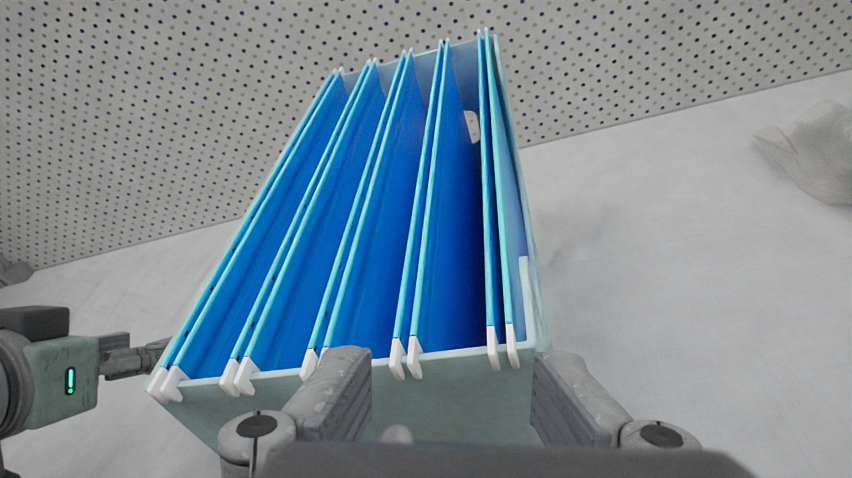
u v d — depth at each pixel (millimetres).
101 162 719
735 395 353
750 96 641
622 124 677
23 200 764
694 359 384
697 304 421
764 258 437
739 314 402
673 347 397
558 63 623
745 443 326
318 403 104
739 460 319
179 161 718
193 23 592
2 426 279
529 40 604
